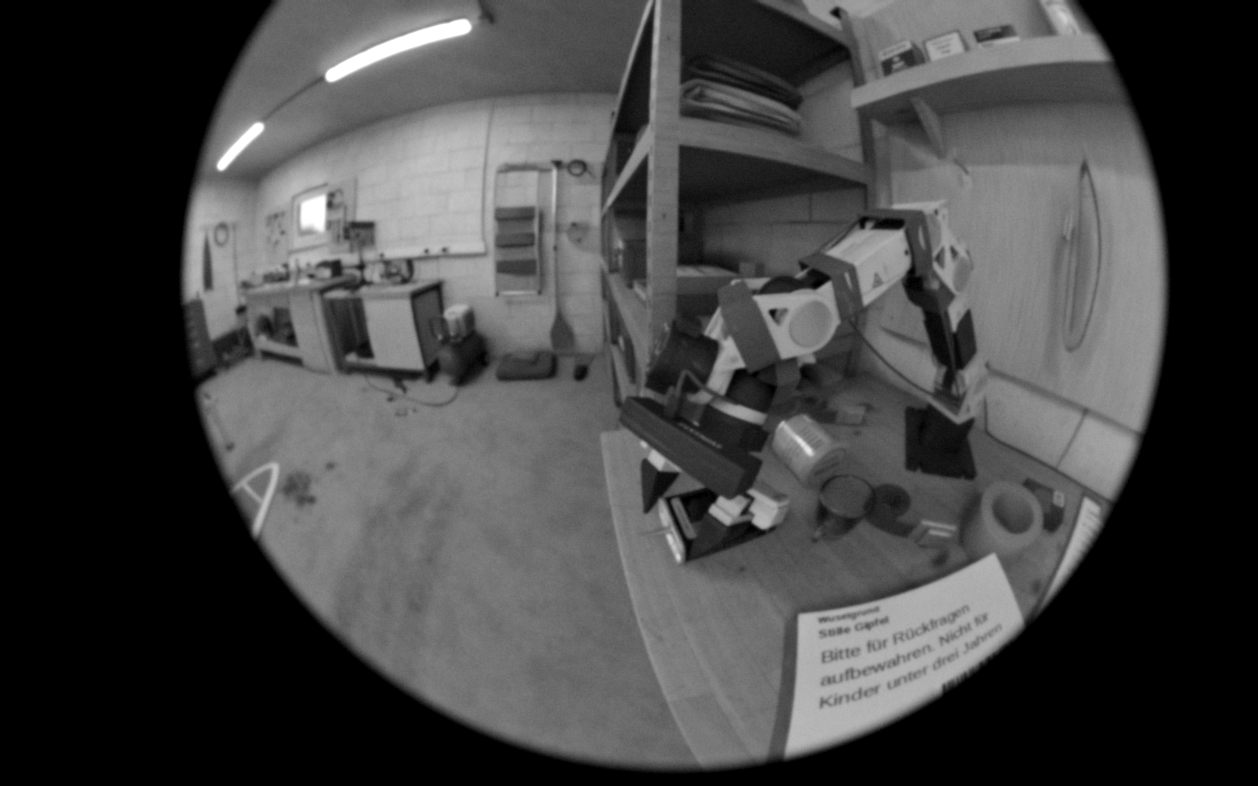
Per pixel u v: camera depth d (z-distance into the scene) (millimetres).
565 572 608
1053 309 152
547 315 2452
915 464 248
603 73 1861
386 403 1258
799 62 614
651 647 90
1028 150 161
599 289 2556
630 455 349
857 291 202
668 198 387
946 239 188
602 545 766
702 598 143
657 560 187
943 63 203
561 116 2165
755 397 223
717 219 1372
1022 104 139
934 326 253
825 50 524
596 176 2369
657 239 393
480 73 1480
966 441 244
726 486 145
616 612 474
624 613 473
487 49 1214
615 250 1983
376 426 1002
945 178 342
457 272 2127
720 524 166
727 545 189
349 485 497
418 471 850
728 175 758
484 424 1396
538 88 1955
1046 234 160
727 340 222
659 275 402
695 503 225
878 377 535
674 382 225
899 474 249
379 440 909
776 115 526
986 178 258
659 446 190
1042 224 166
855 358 574
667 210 389
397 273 1668
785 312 201
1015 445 178
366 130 1462
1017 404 201
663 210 388
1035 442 138
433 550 479
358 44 497
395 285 1660
